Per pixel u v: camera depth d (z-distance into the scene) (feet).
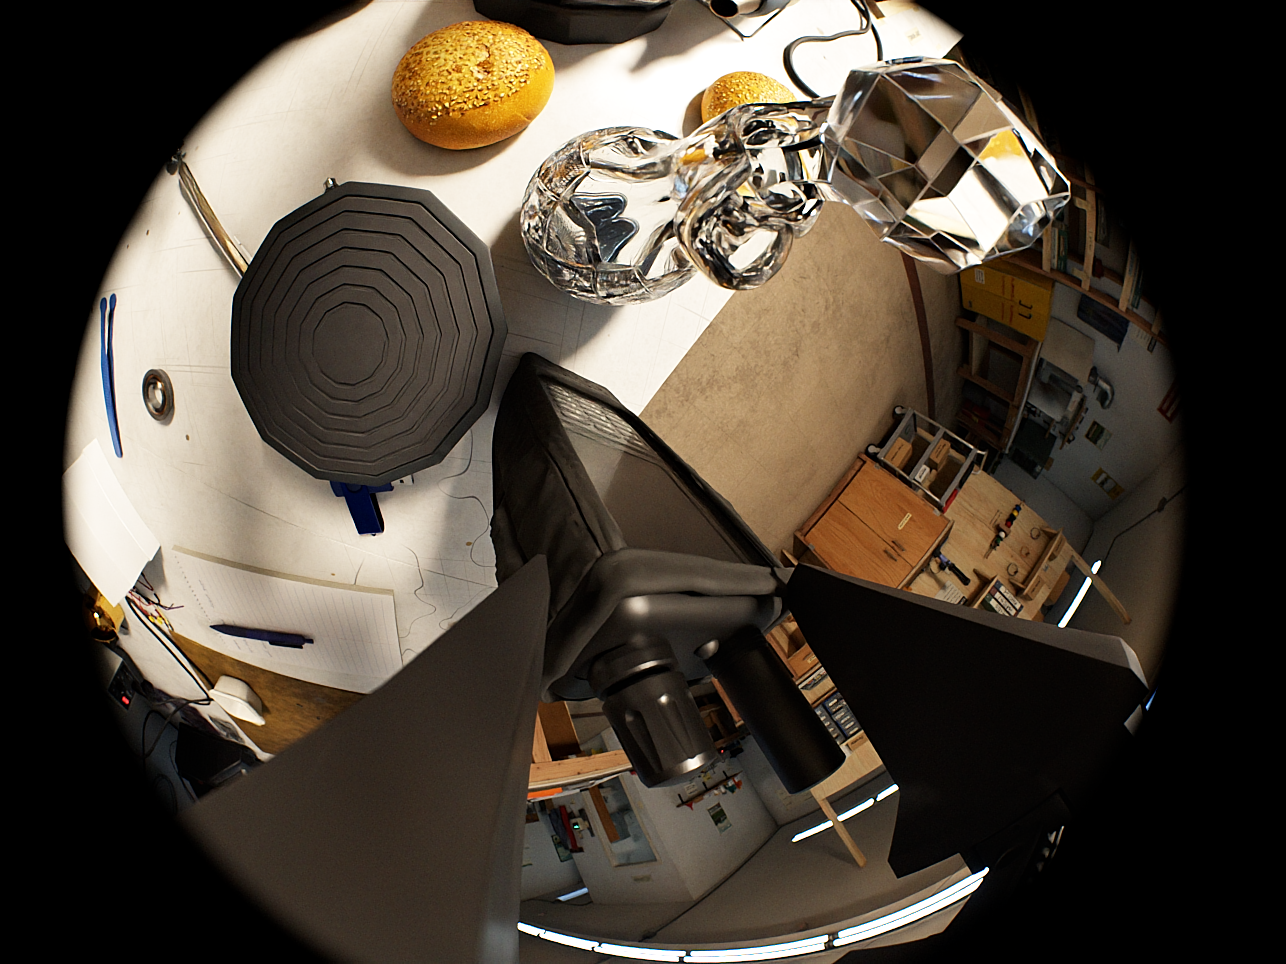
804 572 0.222
